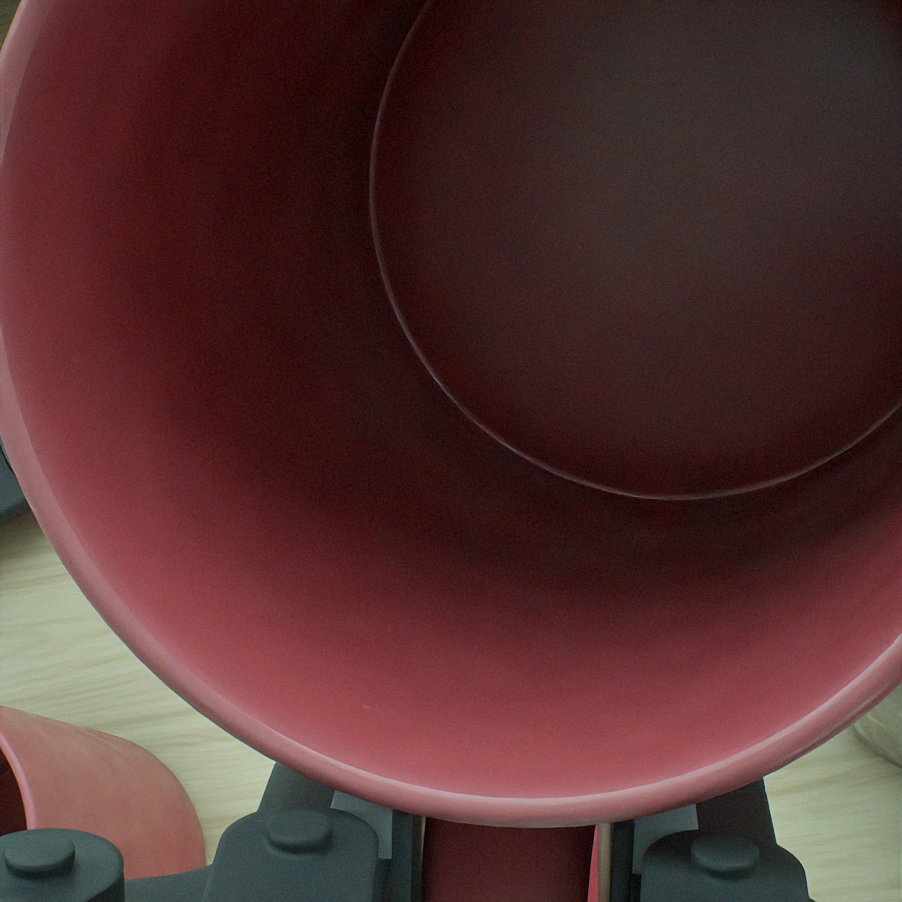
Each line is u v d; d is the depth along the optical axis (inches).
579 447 8.89
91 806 17.42
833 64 8.20
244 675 5.71
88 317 6.01
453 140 8.73
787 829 18.09
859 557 6.32
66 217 5.84
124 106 6.04
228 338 7.09
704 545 7.93
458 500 8.05
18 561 21.41
